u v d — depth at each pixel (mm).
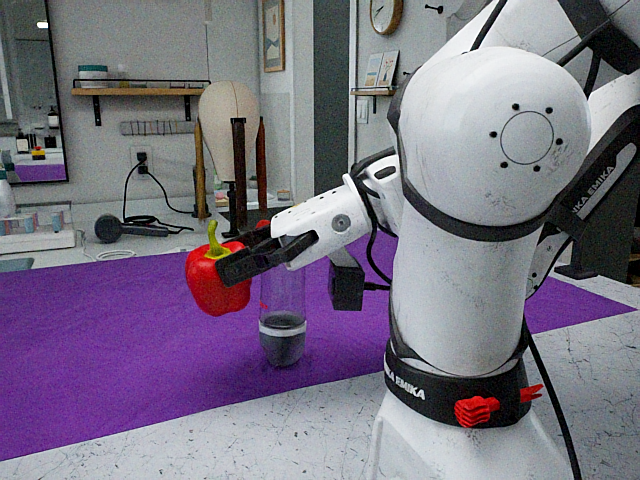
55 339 817
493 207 335
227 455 552
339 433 587
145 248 1508
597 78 415
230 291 581
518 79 305
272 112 4047
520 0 407
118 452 557
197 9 1845
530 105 302
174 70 1862
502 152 308
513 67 309
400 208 517
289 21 3524
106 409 632
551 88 305
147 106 1854
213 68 4124
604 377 703
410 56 2310
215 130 1480
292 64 3553
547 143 306
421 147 354
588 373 713
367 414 623
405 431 447
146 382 692
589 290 1020
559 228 546
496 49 339
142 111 1852
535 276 560
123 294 1004
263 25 3983
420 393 434
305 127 3682
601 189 542
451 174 329
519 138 304
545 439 432
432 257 400
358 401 649
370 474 488
